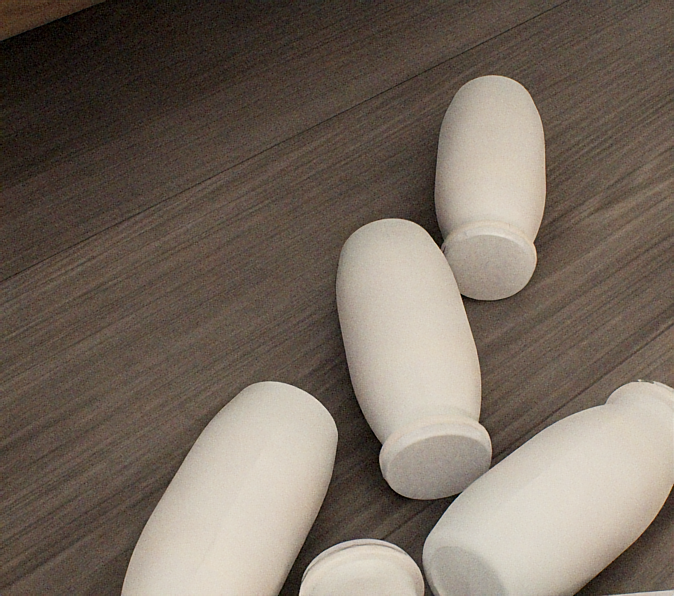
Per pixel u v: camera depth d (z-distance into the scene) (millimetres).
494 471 412
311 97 651
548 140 626
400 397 448
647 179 604
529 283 547
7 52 679
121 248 560
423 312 464
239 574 388
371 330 466
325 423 432
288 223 575
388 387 451
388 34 699
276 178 600
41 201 584
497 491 400
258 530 396
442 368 451
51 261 553
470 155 542
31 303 533
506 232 514
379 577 390
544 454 413
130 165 606
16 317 526
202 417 486
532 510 394
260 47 687
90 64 671
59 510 452
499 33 702
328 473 428
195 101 647
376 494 460
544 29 705
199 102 646
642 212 585
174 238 566
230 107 643
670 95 658
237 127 630
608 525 406
